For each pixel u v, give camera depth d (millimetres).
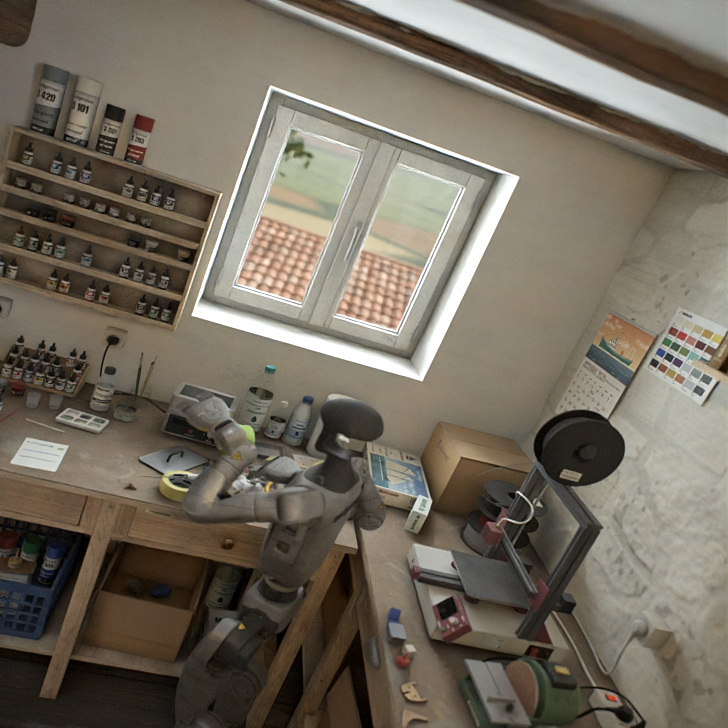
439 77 2022
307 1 1466
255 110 2002
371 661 1573
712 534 1543
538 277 2290
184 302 2128
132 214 2028
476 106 2064
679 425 1760
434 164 2324
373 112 2039
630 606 1708
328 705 1908
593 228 2246
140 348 2237
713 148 1653
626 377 2038
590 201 2211
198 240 2120
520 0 982
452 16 1276
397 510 2135
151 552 2303
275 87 1990
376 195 2342
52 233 2066
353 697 1810
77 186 1960
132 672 2154
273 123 2214
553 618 1844
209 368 2288
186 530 1803
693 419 1718
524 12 989
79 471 1753
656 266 2103
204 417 1478
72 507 1742
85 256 2057
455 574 1776
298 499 1371
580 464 1647
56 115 1907
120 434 2005
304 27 1934
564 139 2128
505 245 2236
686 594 1549
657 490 1759
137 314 2143
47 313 2162
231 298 2424
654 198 2230
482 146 2110
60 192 2025
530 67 1472
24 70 1901
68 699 1986
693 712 1425
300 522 1369
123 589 2254
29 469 1689
